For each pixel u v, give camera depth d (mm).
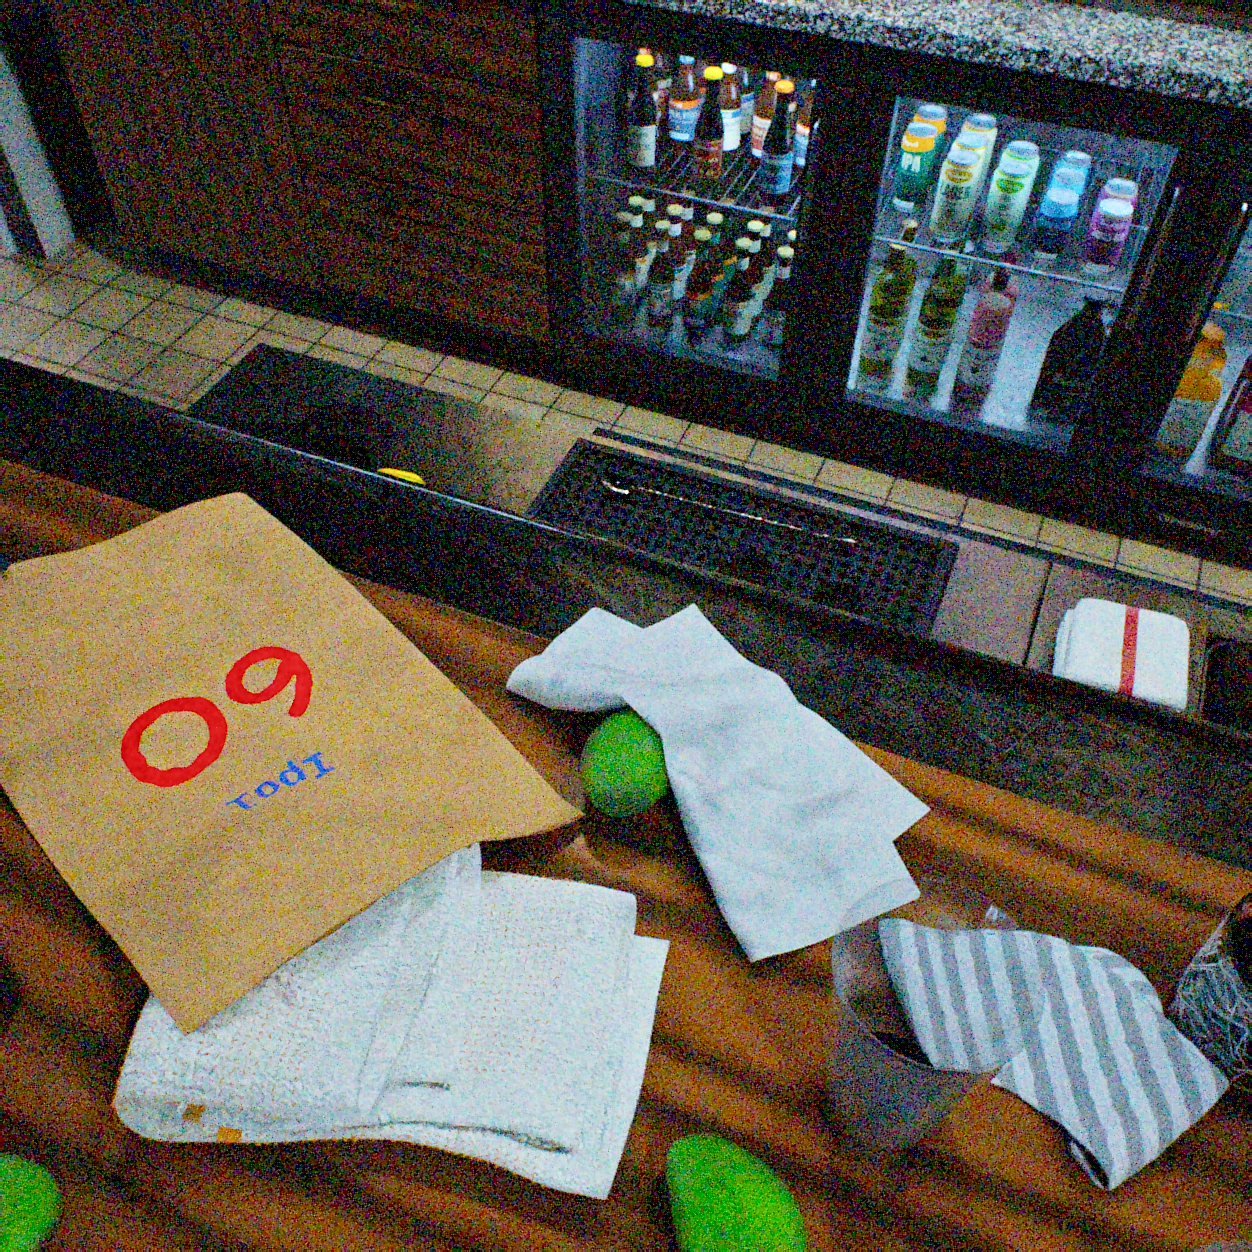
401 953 628
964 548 1262
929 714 787
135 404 989
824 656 820
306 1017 597
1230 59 1808
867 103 2009
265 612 826
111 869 684
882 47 1941
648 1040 620
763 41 2006
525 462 1352
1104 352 2150
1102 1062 605
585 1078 594
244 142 2611
